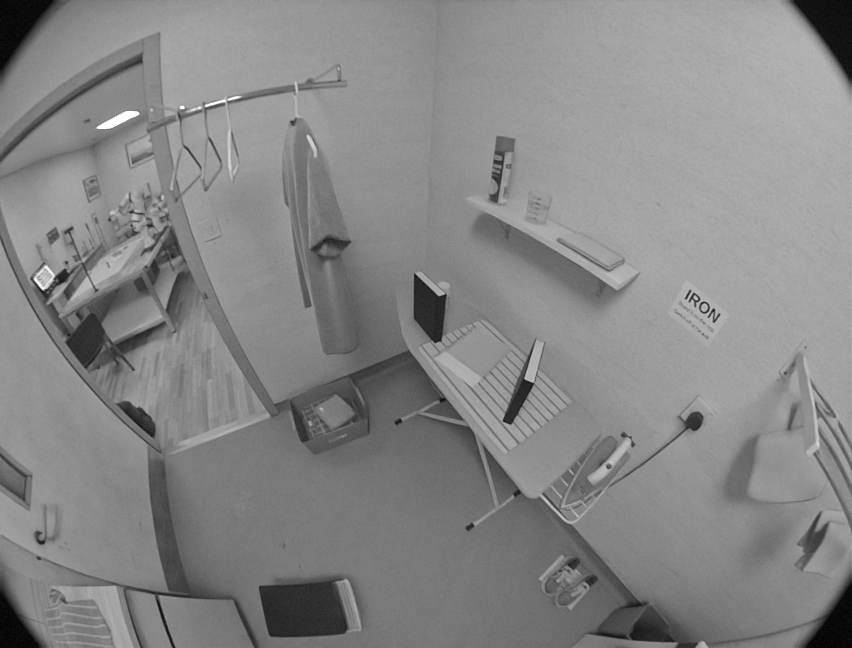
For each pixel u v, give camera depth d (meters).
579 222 0.738
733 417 0.427
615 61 0.387
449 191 1.217
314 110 0.838
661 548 0.657
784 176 0.174
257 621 0.762
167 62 0.382
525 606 0.931
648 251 0.577
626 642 0.462
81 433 0.608
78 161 1.533
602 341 0.806
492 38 0.627
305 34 0.596
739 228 0.331
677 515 0.602
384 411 1.826
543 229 0.746
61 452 0.423
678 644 0.243
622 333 0.730
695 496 0.539
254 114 0.725
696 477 0.541
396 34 0.742
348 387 1.796
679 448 0.601
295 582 0.985
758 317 0.338
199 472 1.334
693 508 0.542
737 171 0.281
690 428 0.528
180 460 1.357
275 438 1.609
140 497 0.867
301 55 0.654
